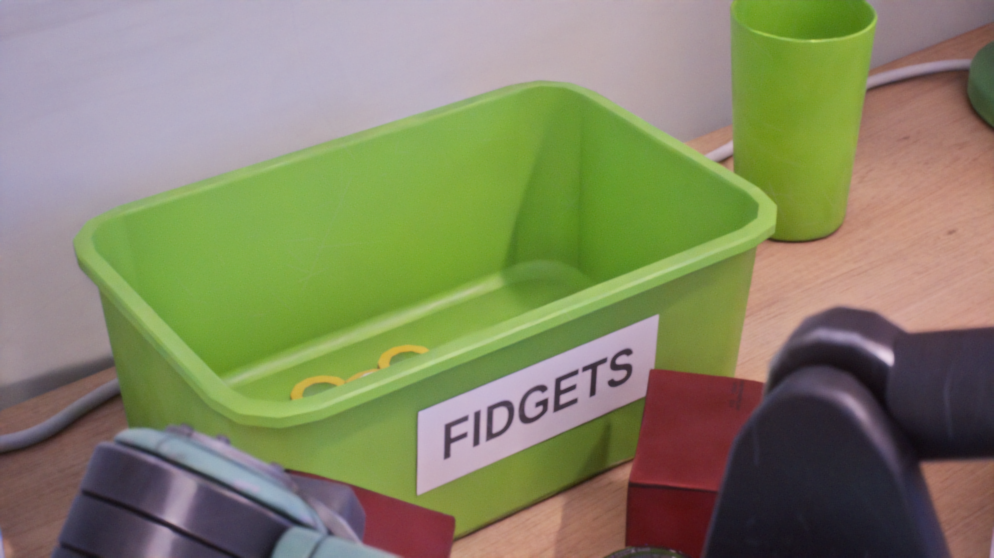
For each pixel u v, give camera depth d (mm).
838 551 263
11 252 824
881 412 257
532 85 896
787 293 915
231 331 834
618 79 1035
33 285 837
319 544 272
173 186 868
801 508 263
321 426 672
